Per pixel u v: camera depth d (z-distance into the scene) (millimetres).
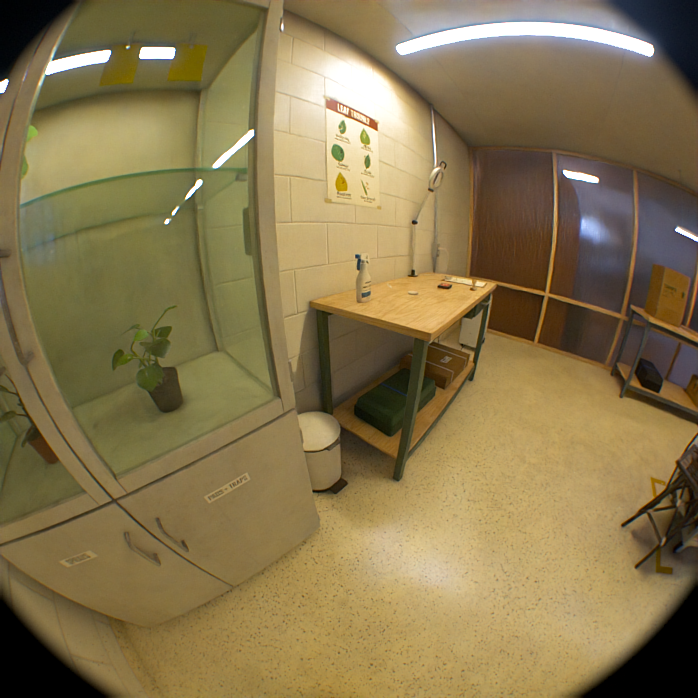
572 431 1179
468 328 2345
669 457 511
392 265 1552
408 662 281
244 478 475
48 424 158
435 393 1523
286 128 747
